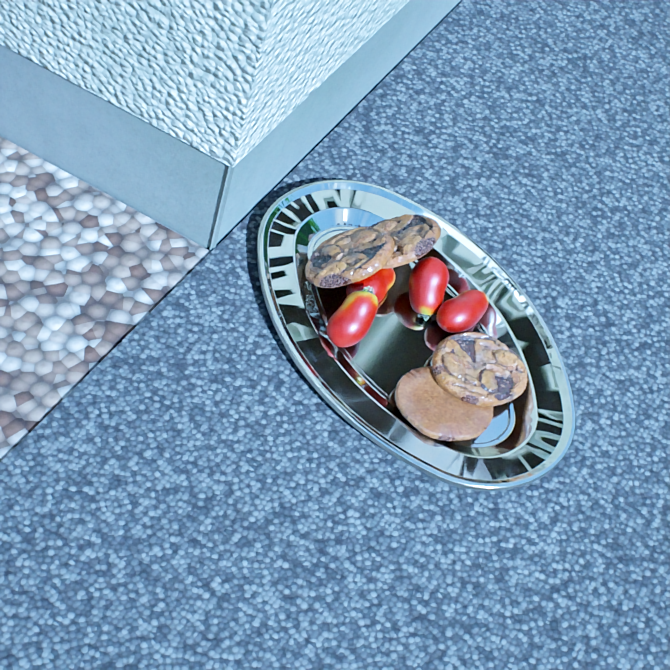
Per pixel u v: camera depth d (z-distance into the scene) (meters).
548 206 1.370
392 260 1.197
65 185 1.254
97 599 0.996
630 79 1.534
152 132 1.130
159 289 1.200
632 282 1.327
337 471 1.112
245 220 1.268
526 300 1.249
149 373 1.134
